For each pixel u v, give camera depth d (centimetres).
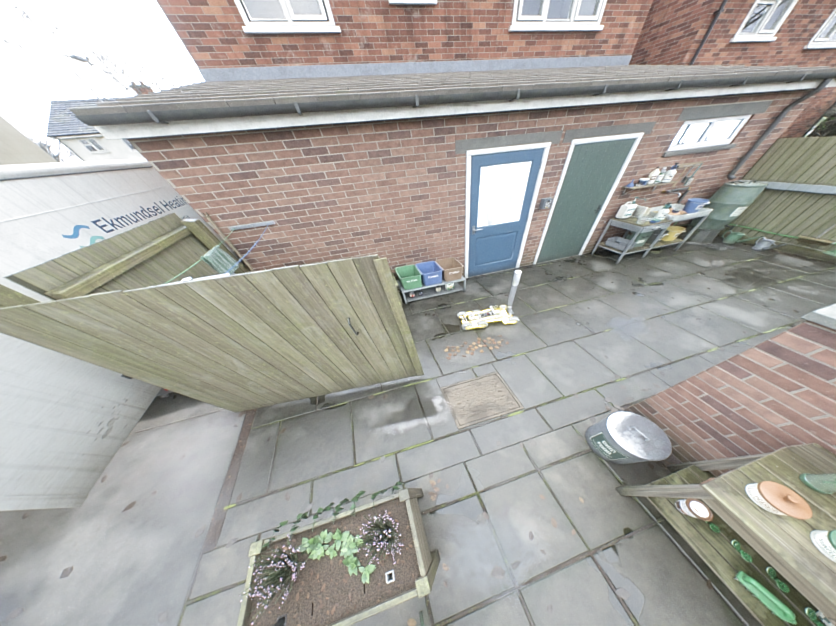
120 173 202.6
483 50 394.5
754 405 108.9
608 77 233.8
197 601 121.2
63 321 101.8
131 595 124.5
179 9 290.8
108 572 132.3
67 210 155.4
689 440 143.6
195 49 315.6
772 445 108.0
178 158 182.7
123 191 199.1
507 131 233.7
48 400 122.6
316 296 119.9
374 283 121.1
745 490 88.2
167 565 132.8
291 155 200.7
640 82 219.1
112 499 161.6
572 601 112.1
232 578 126.7
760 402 106.8
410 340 167.9
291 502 152.5
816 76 259.1
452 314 303.4
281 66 346.4
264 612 87.7
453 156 237.1
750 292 293.6
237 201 214.7
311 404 210.8
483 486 151.6
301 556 99.2
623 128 264.6
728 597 109.6
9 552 142.7
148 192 223.6
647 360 221.9
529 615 110.0
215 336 127.4
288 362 160.8
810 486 86.8
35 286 109.4
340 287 118.8
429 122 210.4
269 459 175.2
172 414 213.2
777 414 102.9
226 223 225.6
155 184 235.4
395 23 346.5
